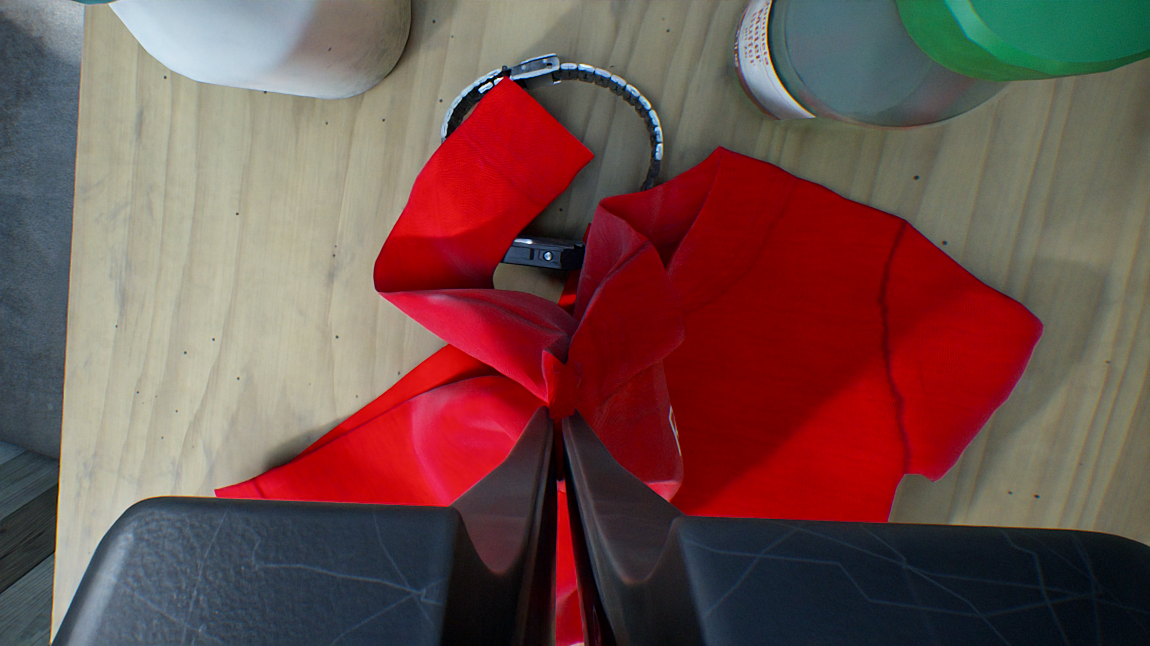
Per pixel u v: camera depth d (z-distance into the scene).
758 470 0.209
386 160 0.240
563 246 0.197
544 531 0.090
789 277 0.206
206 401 0.274
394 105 0.237
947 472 0.204
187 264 0.268
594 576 0.075
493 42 0.225
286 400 0.264
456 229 0.208
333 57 0.183
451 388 0.218
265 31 0.151
